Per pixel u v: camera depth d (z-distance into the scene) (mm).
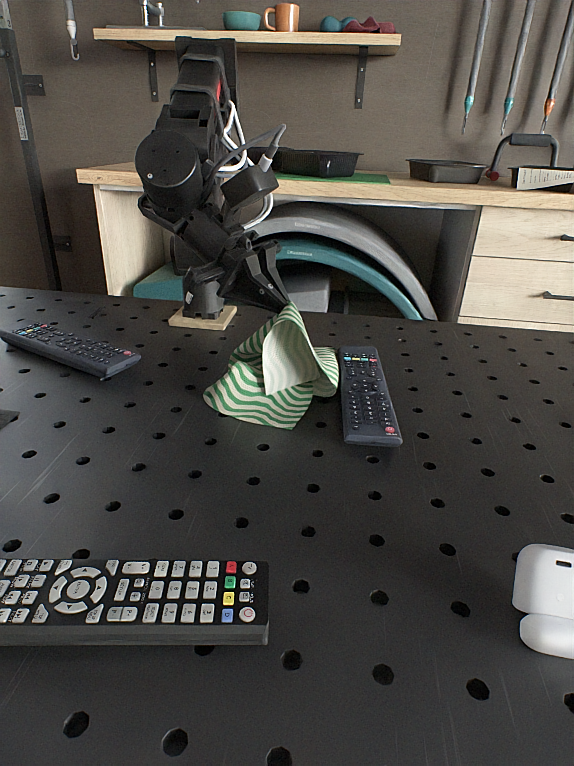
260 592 292
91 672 266
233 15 1383
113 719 245
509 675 273
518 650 286
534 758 236
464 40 1466
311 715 250
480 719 251
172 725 244
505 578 333
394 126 1597
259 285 527
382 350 675
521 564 301
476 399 558
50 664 269
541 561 294
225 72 706
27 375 571
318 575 329
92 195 1845
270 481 415
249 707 253
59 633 268
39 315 748
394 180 1343
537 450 471
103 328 710
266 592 292
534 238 1238
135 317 760
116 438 464
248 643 276
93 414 500
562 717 254
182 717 247
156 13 1472
